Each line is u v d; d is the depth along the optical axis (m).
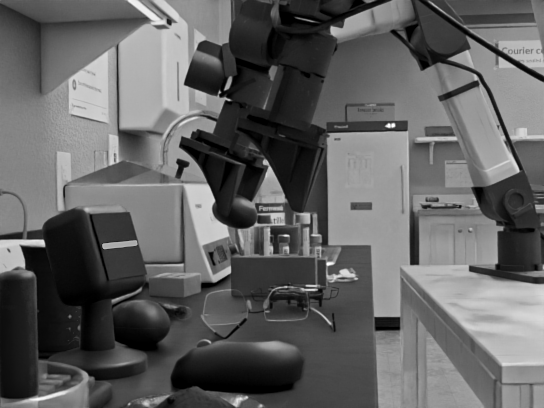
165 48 2.139
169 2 2.740
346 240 6.176
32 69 1.607
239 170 1.153
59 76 1.639
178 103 2.277
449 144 6.673
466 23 6.633
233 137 1.190
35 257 0.825
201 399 0.543
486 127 1.211
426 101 6.691
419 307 1.174
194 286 1.290
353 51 6.765
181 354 0.816
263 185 5.151
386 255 6.137
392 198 6.122
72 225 0.713
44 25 1.641
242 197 1.206
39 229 1.616
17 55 1.537
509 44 6.589
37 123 1.631
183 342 0.881
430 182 6.700
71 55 1.634
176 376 0.676
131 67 2.143
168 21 1.598
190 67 1.177
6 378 0.300
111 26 1.622
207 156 1.182
